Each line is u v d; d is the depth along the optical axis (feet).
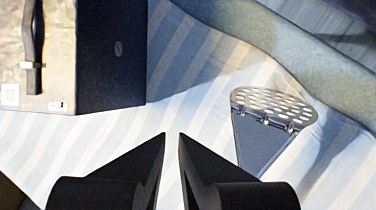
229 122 1.393
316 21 3.975
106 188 0.293
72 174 1.674
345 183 1.272
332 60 1.250
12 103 1.152
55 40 1.086
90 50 1.122
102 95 1.195
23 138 1.751
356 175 1.256
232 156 1.403
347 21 3.870
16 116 1.751
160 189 1.525
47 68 1.102
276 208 0.296
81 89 1.093
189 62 1.423
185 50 1.422
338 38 3.917
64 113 1.093
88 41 1.110
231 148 1.401
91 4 1.114
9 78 1.151
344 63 1.240
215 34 1.373
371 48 3.818
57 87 1.095
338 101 1.256
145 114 1.513
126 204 0.286
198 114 1.433
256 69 1.334
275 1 4.100
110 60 1.226
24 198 5.646
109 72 1.224
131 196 0.290
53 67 1.094
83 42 1.089
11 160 1.762
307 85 1.286
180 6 1.417
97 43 1.153
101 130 1.596
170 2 1.422
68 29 1.069
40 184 1.727
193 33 1.402
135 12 1.359
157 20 1.448
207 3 1.379
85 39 1.097
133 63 1.368
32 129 1.728
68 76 1.079
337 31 3.913
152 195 0.448
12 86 1.148
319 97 1.276
